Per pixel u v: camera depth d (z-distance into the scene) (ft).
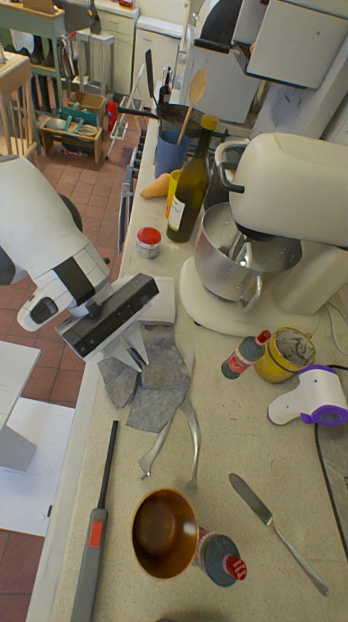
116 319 0.998
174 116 4.233
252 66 2.599
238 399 1.634
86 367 1.776
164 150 2.693
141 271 2.130
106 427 1.415
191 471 1.362
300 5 2.274
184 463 1.378
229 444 1.470
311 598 1.154
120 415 1.462
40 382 4.278
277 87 3.707
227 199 2.346
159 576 0.912
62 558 1.219
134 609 1.047
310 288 1.769
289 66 2.587
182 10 10.860
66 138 8.626
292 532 1.282
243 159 1.336
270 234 1.465
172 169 2.835
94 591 1.006
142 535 1.130
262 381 1.735
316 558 1.239
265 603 1.121
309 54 2.512
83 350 0.938
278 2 2.259
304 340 1.637
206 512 1.271
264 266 1.982
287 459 1.476
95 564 1.048
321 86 2.679
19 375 1.845
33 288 5.321
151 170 3.116
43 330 4.822
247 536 1.244
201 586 1.118
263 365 1.668
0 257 1.023
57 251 0.982
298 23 2.353
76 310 1.104
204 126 1.710
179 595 1.091
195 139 4.206
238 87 4.081
